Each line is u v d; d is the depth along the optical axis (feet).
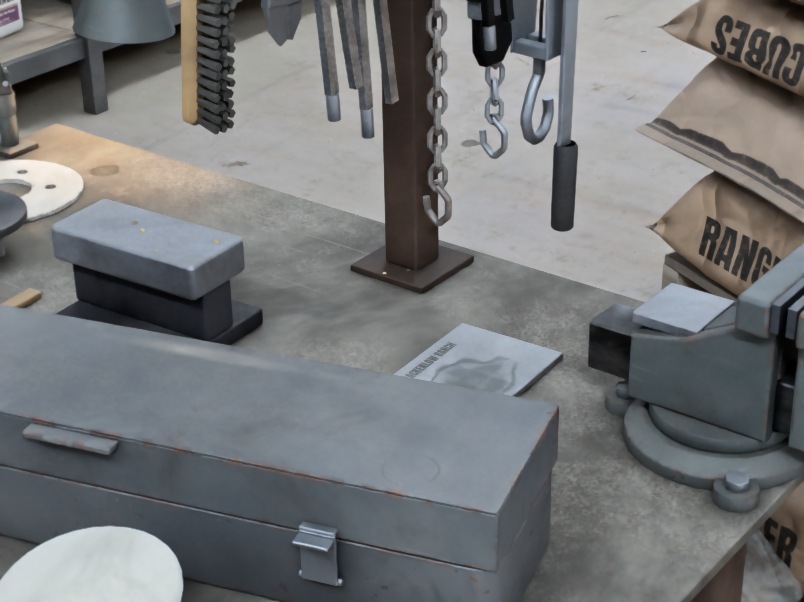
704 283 7.592
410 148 5.585
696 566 4.263
